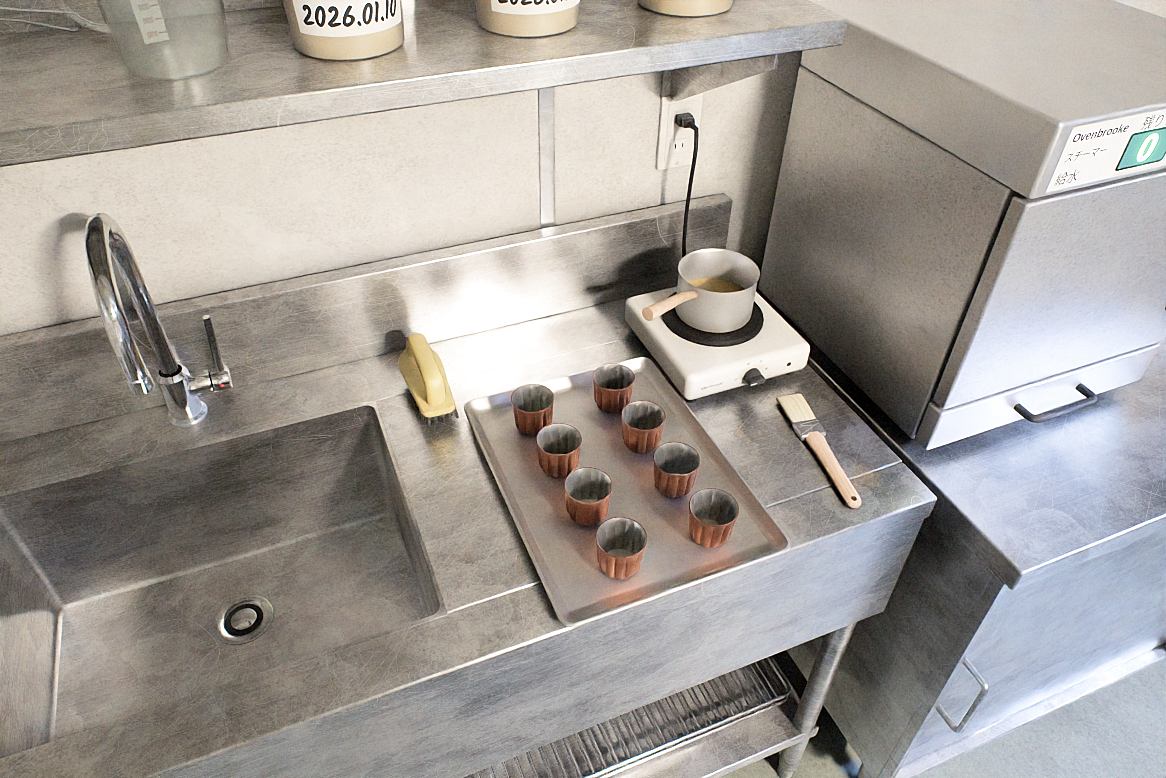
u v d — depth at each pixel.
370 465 1.275
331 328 1.220
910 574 1.257
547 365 1.270
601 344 1.312
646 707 1.535
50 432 1.148
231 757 0.824
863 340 1.242
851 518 1.044
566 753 1.468
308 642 1.172
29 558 1.134
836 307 1.284
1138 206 1.000
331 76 0.799
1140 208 1.004
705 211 1.358
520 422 1.129
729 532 0.983
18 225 1.006
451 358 1.281
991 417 1.182
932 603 1.225
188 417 1.157
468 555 0.995
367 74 0.804
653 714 1.525
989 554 1.090
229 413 1.181
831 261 1.268
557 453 1.117
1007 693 1.485
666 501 1.061
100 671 1.135
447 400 1.153
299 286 1.162
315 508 1.286
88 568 1.187
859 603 1.192
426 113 1.117
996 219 0.961
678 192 1.363
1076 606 1.327
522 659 0.922
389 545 1.304
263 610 1.211
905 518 1.072
